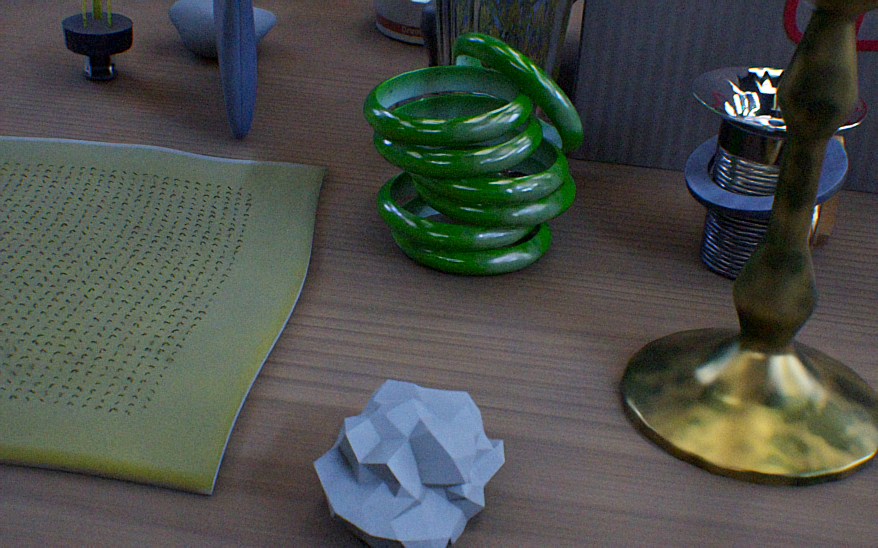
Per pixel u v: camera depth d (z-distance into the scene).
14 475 0.412
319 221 0.579
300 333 0.496
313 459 0.429
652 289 0.544
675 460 0.441
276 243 0.548
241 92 0.626
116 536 0.390
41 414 0.432
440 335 0.502
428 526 0.385
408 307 0.519
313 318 0.507
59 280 0.512
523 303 0.527
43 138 0.625
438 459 0.380
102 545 0.386
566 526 0.407
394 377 0.474
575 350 0.498
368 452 0.382
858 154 0.635
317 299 0.519
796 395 0.450
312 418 0.449
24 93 0.686
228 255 0.537
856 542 0.410
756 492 0.429
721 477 0.435
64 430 0.425
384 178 0.623
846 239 0.597
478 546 0.397
